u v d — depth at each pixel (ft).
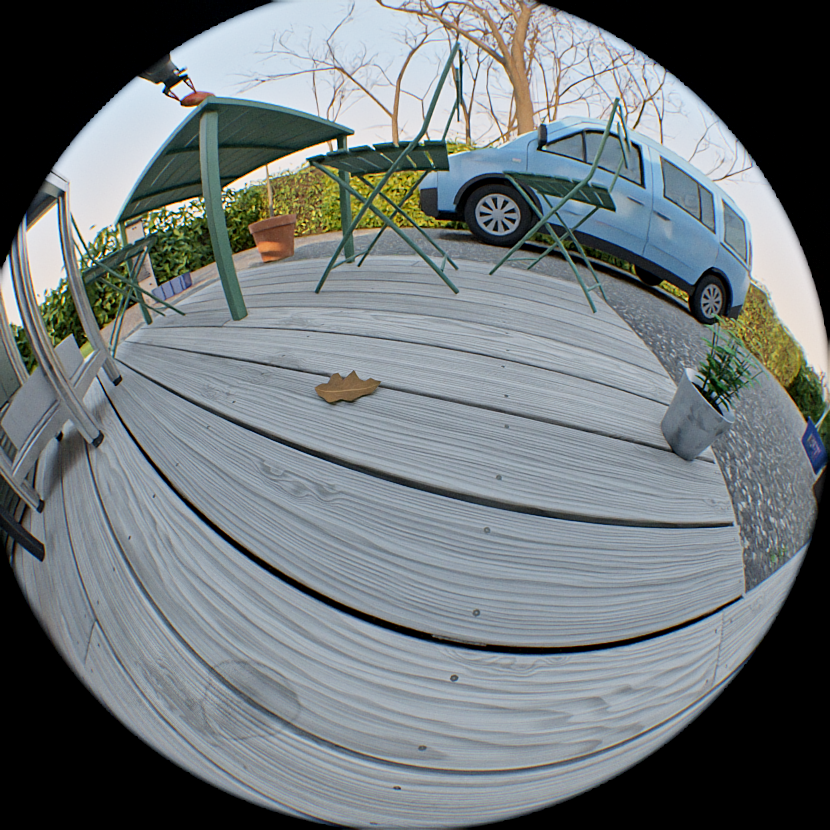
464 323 1.694
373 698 0.305
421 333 1.570
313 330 1.692
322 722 0.224
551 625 0.418
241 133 1.193
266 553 0.596
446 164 1.859
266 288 2.879
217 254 1.524
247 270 4.850
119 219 1.215
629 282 5.707
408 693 0.320
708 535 0.403
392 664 0.386
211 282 4.801
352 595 0.530
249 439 0.930
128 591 0.320
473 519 0.695
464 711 0.264
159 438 0.908
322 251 5.541
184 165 1.222
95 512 0.485
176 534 0.573
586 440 0.894
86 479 0.594
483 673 0.349
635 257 4.413
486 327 1.654
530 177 1.746
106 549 0.390
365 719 0.250
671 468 0.714
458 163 4.649
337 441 0.931
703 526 0.473
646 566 0.453
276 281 3.138
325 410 1.057
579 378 1.260
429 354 1.378
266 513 0.696
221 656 0.310
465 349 1.428
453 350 1.414
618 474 0.750
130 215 1.476
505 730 0.189
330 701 0.284
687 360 1.621
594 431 0.948
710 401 0.601
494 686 0.313
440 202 5.785
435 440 0.930
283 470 0.826
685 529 0.484
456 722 0.238
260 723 0.167
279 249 5.176
